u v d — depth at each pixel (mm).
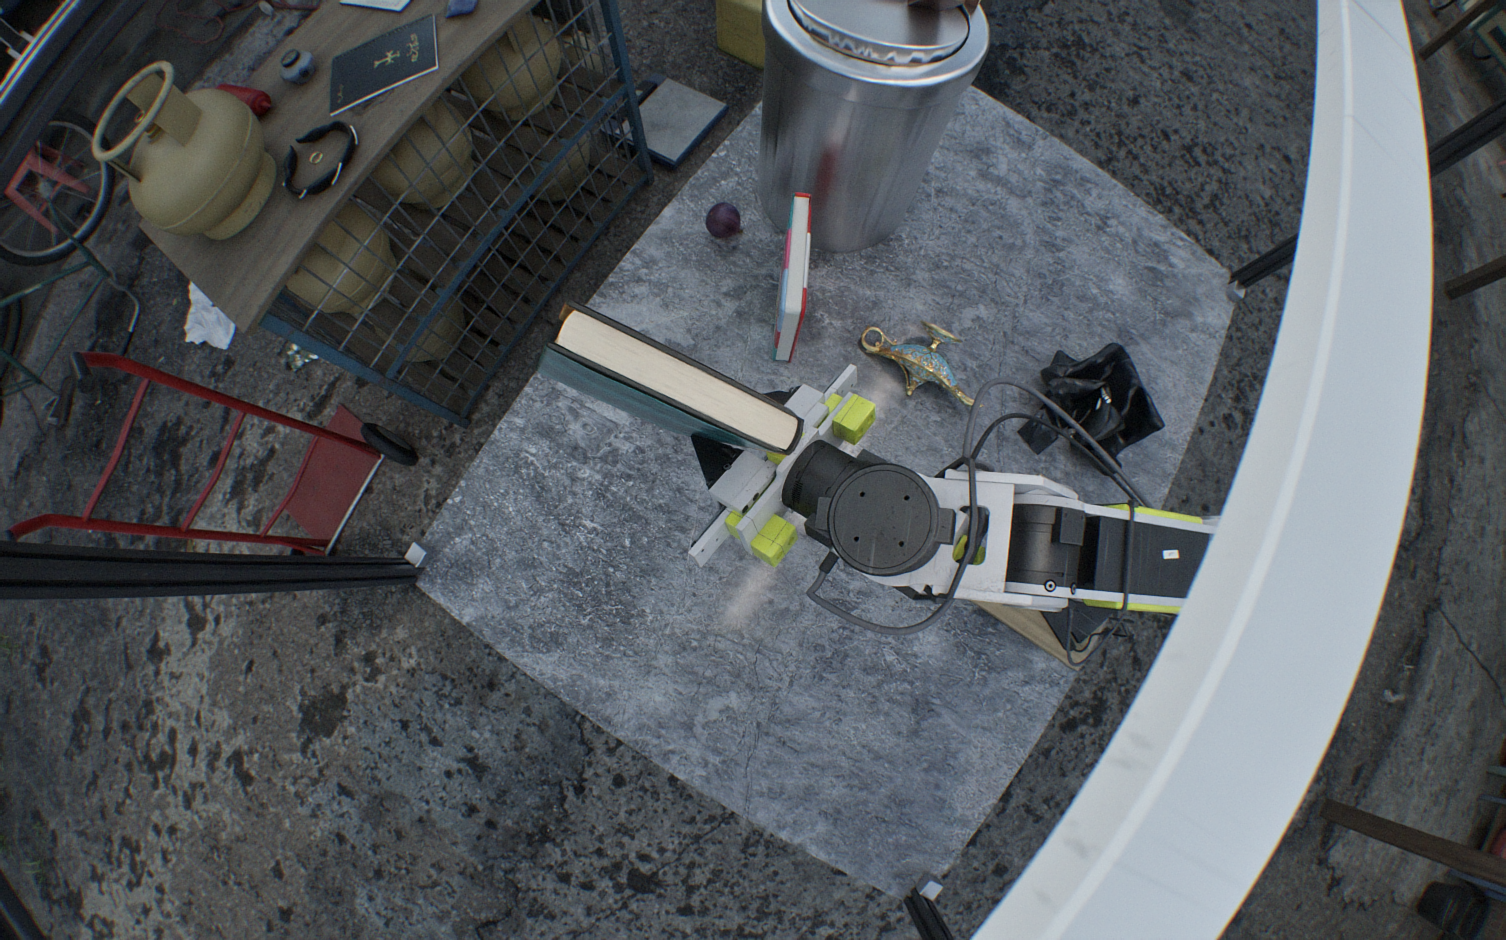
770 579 844
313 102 841
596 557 845
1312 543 71
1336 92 92
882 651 831
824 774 805
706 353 889
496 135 1322
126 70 2016
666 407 356
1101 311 912
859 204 775
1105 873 64
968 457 342
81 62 133
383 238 1145
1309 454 73
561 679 819
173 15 2074
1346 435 73
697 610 836
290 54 801
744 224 921
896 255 917
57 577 249
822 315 900
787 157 732
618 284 903
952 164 946
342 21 874
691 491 860
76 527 730
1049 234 931
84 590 276
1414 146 86
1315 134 99
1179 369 901
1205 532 376
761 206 926
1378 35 93
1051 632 822
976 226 929
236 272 790
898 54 518
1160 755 68
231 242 799
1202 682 69
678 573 843
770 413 373
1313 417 74
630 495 858
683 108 1829
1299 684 67
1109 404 797
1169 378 898
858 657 830
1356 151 83
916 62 529
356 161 819
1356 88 87
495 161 1310
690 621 834
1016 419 882
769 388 883
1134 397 836
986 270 917
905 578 356
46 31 112
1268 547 71
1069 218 937
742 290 904
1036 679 826
